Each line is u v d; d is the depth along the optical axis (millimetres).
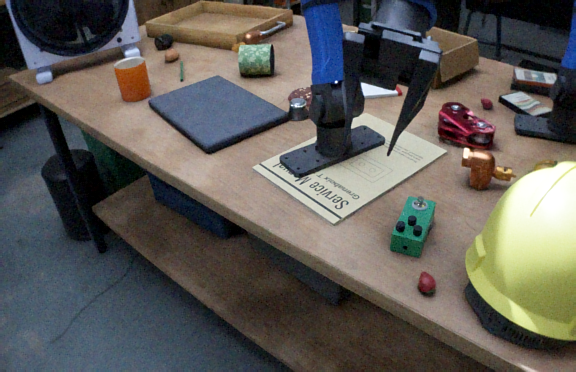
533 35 3734
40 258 1826
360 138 880
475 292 552
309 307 1318
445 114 897
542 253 465
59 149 1521
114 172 1894
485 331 536
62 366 1404
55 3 1228
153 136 968
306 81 1143
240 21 1575
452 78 1115
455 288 595
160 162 883
